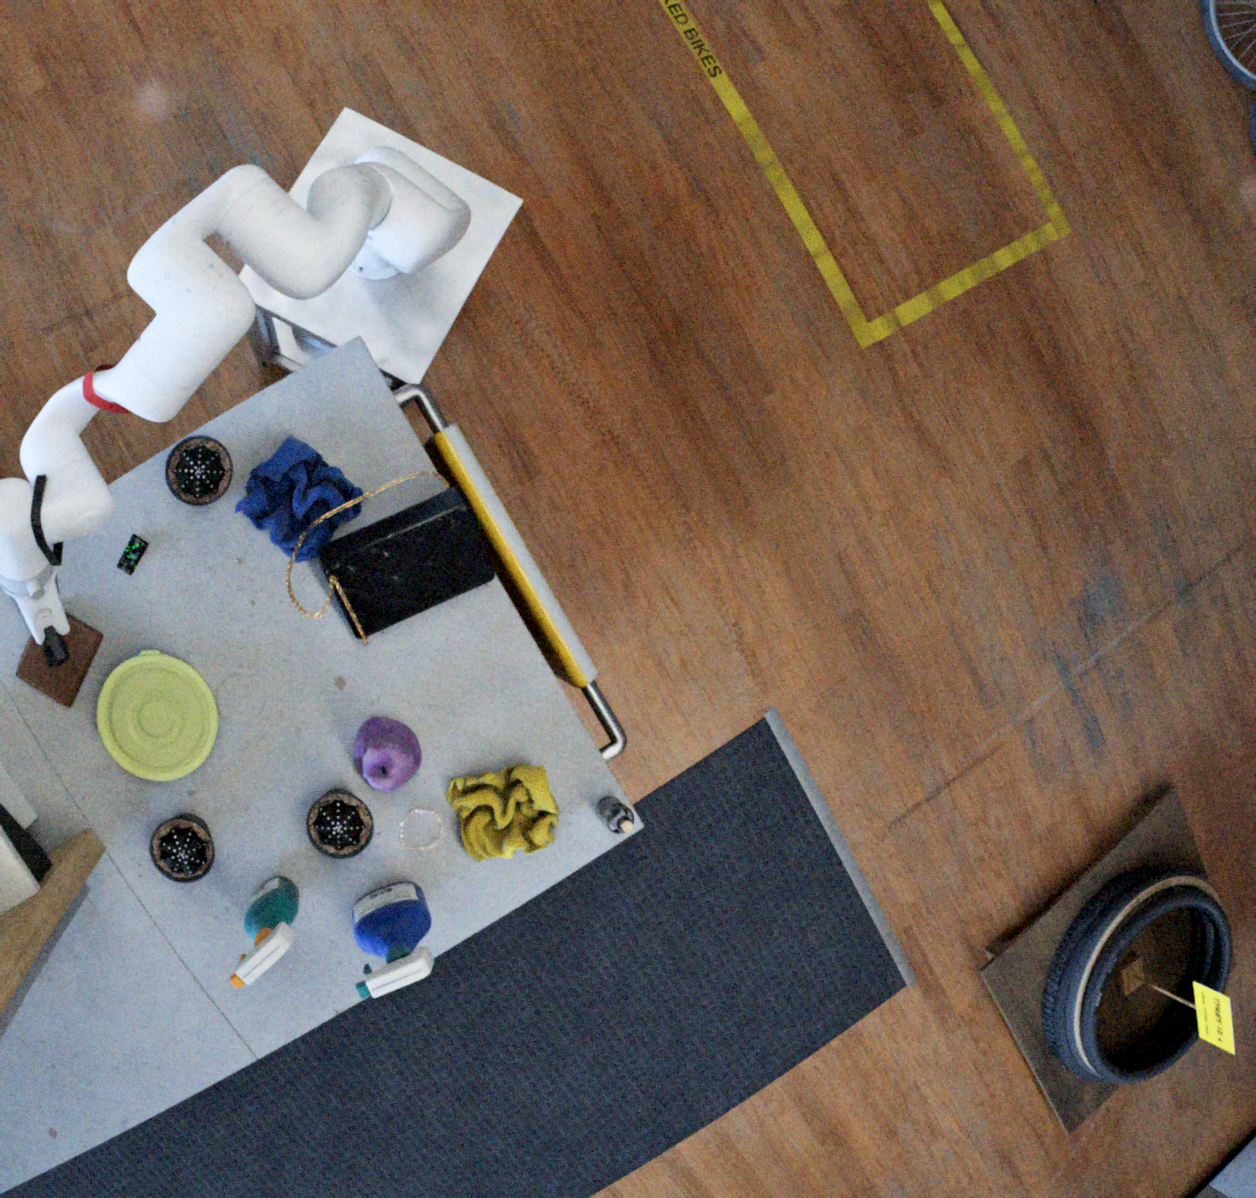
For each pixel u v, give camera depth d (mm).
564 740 1495
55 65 2023
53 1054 1312
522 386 2346
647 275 2409
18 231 2032
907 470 2598
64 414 1057
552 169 2341
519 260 2332
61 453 1045
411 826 1444
